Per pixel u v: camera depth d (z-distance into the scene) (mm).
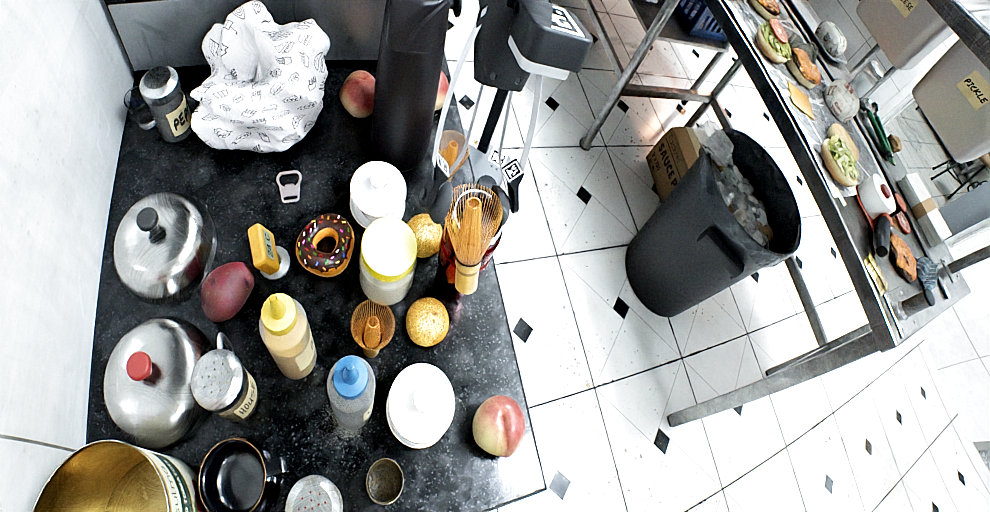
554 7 304
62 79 497
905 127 3757
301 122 727
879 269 808
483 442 616
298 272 691
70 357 488
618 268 1695
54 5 473
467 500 623
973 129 750
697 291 1432
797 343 1840
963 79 750
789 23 1238
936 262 960
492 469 652
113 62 654
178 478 450
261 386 604
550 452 1317
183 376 530
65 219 502
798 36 1128
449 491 621
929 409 1996
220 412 527
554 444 1332
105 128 627
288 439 586
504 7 325
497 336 746
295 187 748
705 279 1364
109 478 465
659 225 1482
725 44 1985
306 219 732
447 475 630
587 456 1344
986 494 1862
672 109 2270
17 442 371
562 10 306
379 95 688
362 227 757
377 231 647
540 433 1334
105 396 494
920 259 901
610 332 1562
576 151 1898
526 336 1459
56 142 484
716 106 1836
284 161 765
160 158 695
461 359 711
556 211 1722
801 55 1049
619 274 1684
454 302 749
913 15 826
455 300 751
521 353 1428
